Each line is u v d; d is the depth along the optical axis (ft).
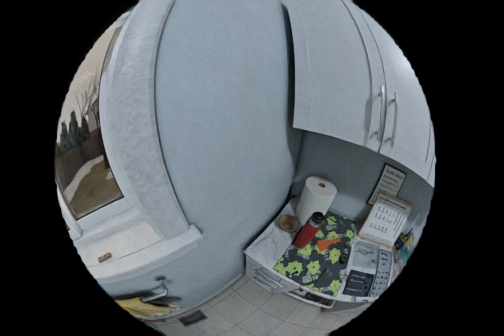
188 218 0.794
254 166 1.260
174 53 0.372
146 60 0.261
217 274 1.527
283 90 1.263
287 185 2.510
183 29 0.308
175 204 0.633
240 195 1.230
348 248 1.212
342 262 0.985
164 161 0.567
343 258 1.075
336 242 1.440
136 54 0.202
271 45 0.848
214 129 0.763
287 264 1.304
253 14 0.509
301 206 2.036
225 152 0.901
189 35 0.360
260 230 2.199
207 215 0.945
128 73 0.228
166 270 0.670
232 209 1.200
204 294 1.505
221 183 0.967
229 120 0.832
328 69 0.812
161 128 0.503
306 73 0.994
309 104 1.153
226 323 0.954
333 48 0.621
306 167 2.457
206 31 0.408
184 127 0.603
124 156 0.354
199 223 0.896
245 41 0.637
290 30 0.973
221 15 0.376
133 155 0.389
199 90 0.586
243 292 2.254
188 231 0.754
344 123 0.918
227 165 0.958
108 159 0.508
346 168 1.788
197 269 1.045
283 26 0.840
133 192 0.445
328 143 1.952
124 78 0.225
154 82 0.379
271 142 1.383
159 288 0.567
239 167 1.080
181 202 0.718
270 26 0.712
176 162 0.628
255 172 1.312
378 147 0.673
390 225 0.776
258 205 1.663
